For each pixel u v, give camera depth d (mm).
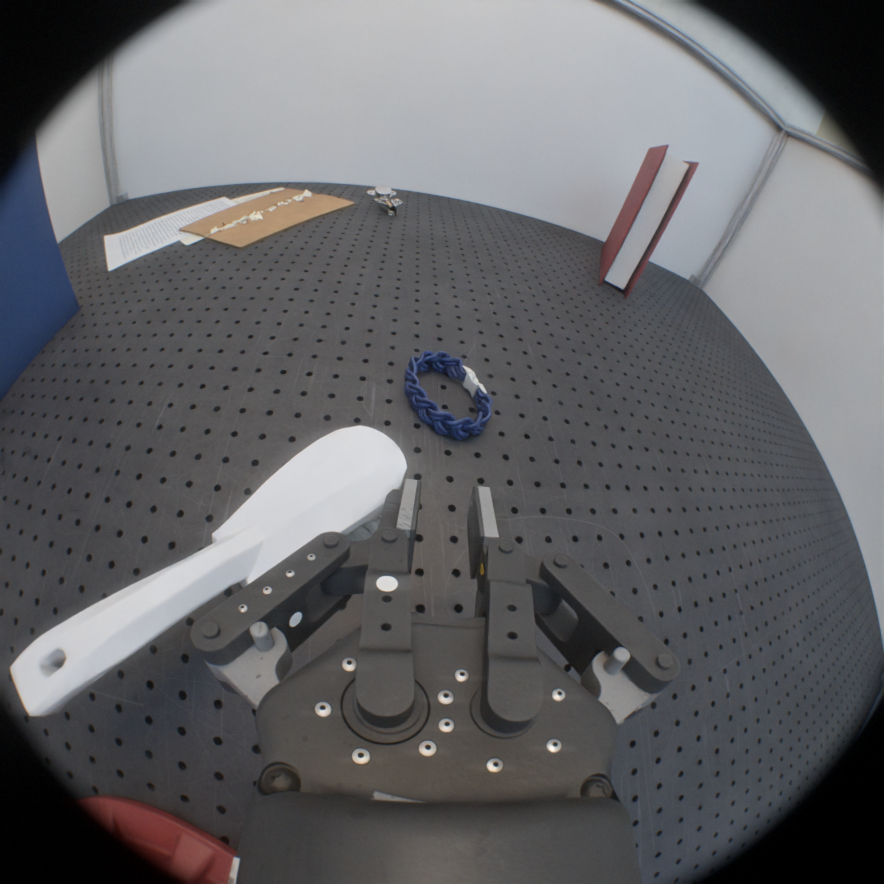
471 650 78
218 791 109
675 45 326
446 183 732
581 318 491
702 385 481
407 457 281
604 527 279
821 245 436
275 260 426
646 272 784
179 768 109
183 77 363
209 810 98
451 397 330
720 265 822
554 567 107
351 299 395
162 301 337
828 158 296
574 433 338
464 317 416
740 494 348
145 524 196
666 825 120
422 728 57
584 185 718
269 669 70
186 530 204
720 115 452
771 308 654
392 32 396
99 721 103
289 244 462
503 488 282
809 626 244
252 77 429
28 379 222
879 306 308
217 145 553
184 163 563
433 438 297
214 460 240
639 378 435
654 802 136
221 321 332
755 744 158
